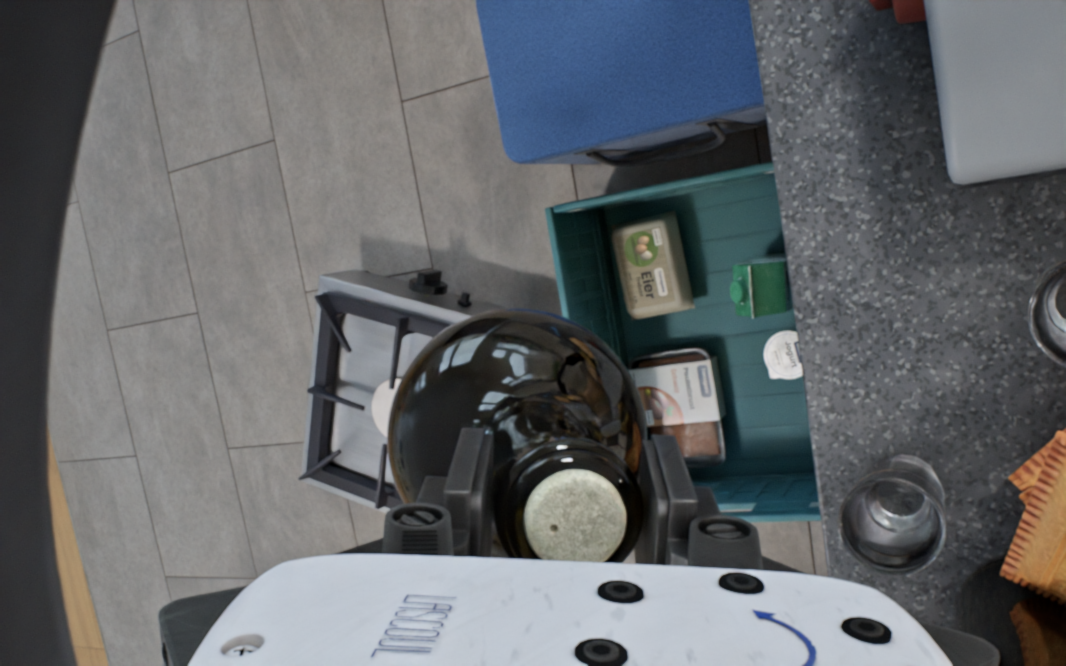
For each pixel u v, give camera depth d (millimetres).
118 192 2076
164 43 1924
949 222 509
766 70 538
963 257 510
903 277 527
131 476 2255
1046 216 486
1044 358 501
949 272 515
